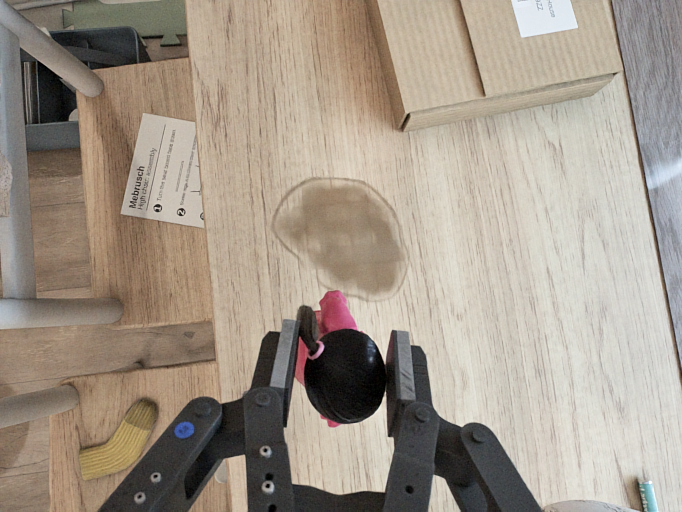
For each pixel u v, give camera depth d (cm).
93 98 71.2
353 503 14.2
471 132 44.1
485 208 43.4
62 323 56.3
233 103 42.8
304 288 41.4
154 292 68.7
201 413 15.8
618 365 42.6
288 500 13.4
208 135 42.3
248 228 41.6
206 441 15.5
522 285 42.8
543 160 44.3
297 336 19.5
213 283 40.8
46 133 104.9
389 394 19.2
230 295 40.8
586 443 41.6
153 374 67.4
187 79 72.6
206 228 41.4
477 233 43.1
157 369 67.6
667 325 43.4
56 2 116.7
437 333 41.8
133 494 13.7
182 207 70.1
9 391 108.2
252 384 17.8
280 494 13.6
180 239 69.8
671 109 45.7
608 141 45.0
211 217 41.5
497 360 41.9
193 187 70.6
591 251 43.6
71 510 64.6
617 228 44.1
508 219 43.4
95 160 70.2
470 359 41.7
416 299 42.0
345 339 19.5
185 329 112.6
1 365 108.7
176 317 68.5
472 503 16.5
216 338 40.4
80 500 64.8
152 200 69.9
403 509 13.6
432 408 17.0
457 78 40.6
